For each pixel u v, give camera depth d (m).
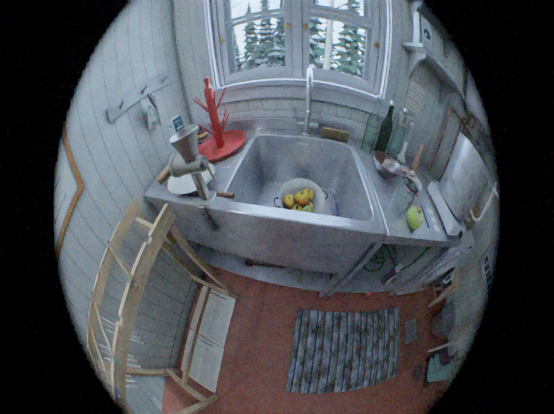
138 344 0.350
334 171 0.822
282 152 0.824
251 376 0.686
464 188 0.168
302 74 0.623
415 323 0.656
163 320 0.640
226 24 0.441
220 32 0.471
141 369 0.261
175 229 0.416
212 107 0.560
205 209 0.454
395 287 0.789
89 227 0.173
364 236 0.379
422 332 0.558
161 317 0.627
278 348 0.821
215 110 0.581
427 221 0.346
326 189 0.919
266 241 0.524
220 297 1.056
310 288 0.906
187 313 0.912
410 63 0.279
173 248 0.823
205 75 0.612
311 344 0.816
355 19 0.305
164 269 0.723
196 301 1.017
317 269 0.610
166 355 0.567
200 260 0.567
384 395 0.370
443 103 0.262
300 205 0.726
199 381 0.595
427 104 0.364
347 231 0.381
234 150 0.646
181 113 0.730
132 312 0.194
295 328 0.901
